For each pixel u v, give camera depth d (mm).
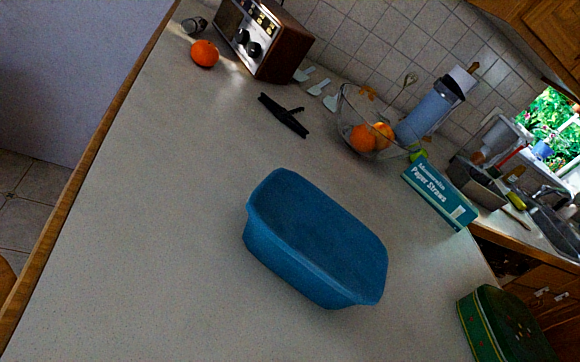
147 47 604
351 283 360
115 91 1138
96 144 379
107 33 991
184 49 681
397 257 563
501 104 1384
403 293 501
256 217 351
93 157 365
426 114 912
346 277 363
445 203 783
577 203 1920
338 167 677
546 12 790
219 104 598
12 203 1111
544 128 1905
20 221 1086
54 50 1000
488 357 456
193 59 658
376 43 1129
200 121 529
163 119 482
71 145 1272
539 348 481
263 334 328
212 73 671
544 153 2041
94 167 355
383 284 385
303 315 372
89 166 353
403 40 1130
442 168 1104
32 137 1217
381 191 709
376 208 644
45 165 1292
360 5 1027
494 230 969
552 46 864
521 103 1392
